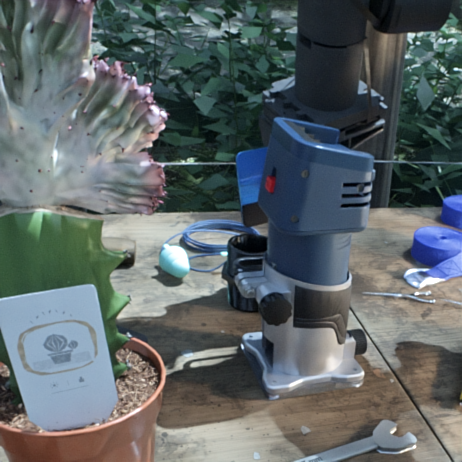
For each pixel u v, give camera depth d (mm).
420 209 933
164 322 606
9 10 263
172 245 743
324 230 463
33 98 279
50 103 281
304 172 432
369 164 447
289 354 526
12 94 278
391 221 882
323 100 546
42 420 332
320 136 490
